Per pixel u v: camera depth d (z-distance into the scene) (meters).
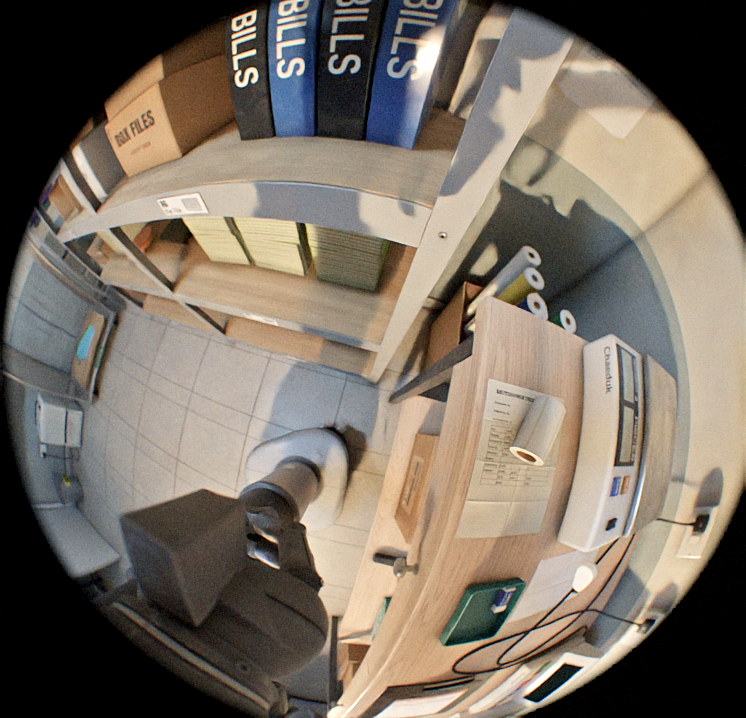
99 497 0.609
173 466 0.873
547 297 0.888
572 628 0.135
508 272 0.631
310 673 0.506
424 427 0.918
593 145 0.234
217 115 0.197
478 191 0.162
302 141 0.216
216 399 1.012
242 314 0.621
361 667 0.187
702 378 0.167
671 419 0.186
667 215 0.219
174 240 0.600
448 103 0.307
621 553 0.195
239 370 1.066
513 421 0.237
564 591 0.174
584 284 0.681
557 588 0.177
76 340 0.739
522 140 0.338
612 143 0.187
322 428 0.877
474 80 0.208
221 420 0.991
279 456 0.764
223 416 0.998
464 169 0.145
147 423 0.896
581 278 0.695
